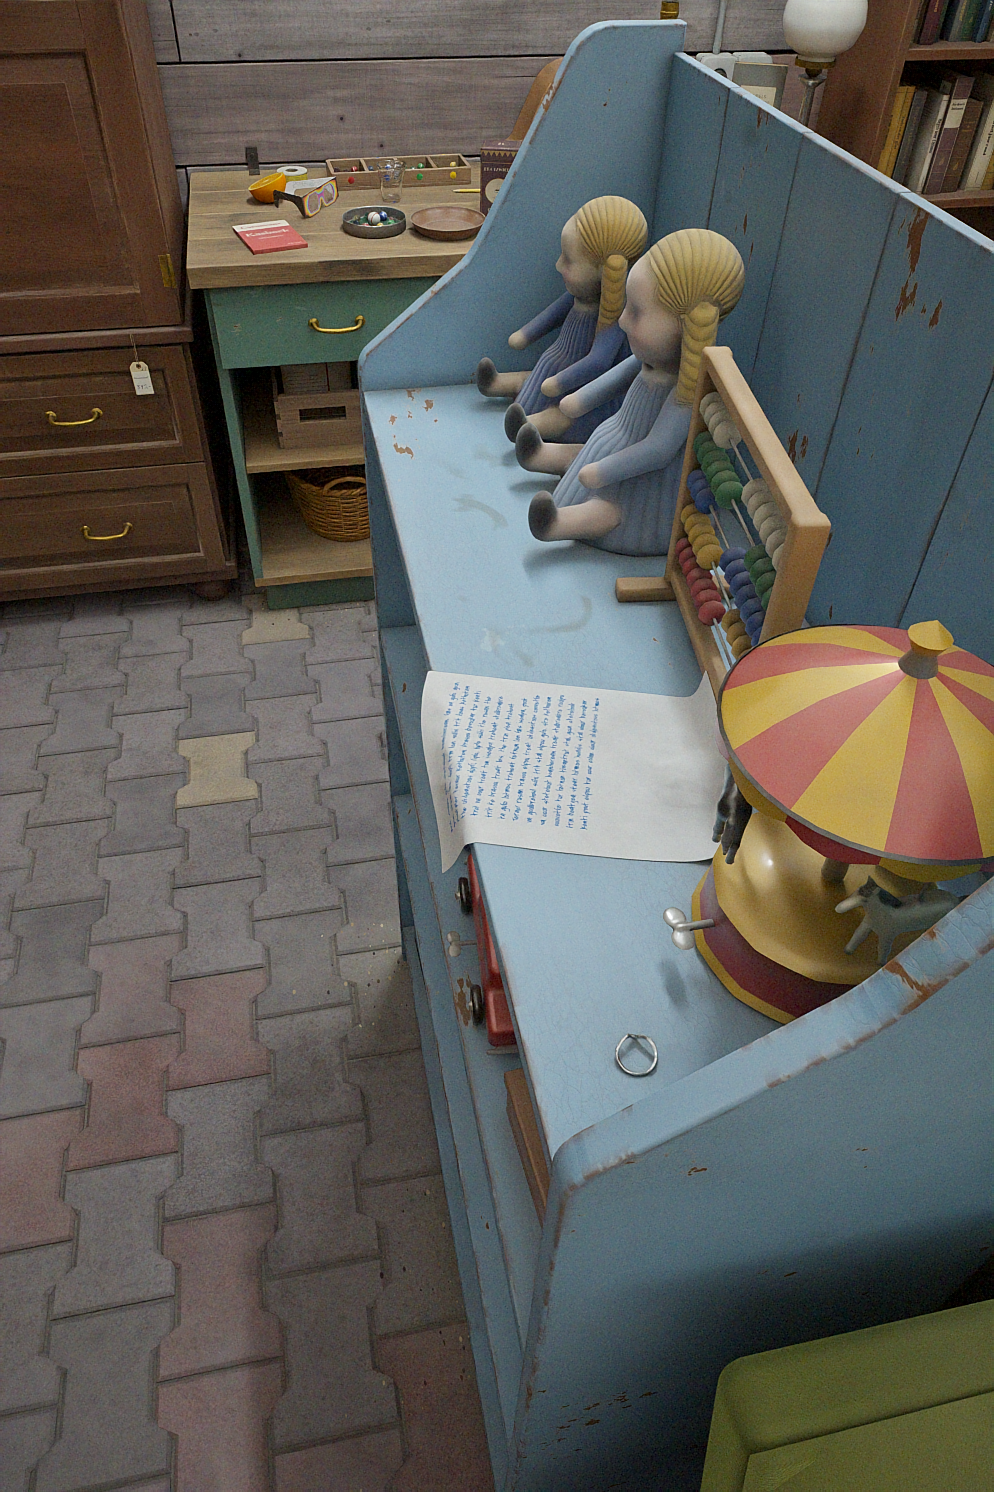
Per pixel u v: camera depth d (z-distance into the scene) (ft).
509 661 2.314
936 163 7.488
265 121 7.157
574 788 2.026
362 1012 5.414
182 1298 4.389
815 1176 1.519
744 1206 1.550
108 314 6.244
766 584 1.784
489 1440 3.760
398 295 6.324
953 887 1.864
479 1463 3.980
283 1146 4.885
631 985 1.701
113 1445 4.005
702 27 7.289
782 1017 1.640
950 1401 1.475
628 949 1.753
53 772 6.655
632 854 1.905
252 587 8.188
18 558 7.276
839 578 2.275
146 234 5.977
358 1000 5.467
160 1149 4.862
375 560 3.770
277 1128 4.947
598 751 2.104
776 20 7.350
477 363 3.317
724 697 1.475
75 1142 4.878
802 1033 1.265
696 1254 1.670
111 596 8.068
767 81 7.214
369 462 3.488
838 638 1.459
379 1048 5.264
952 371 1.799
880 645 1.414
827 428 2.244
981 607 1.802
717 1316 1.971
